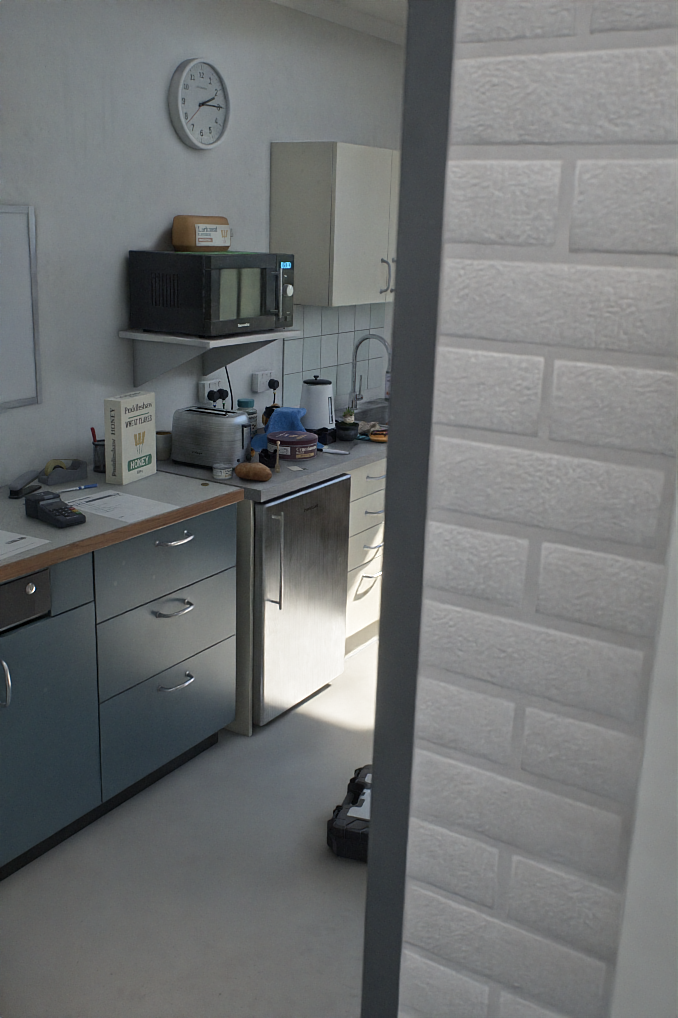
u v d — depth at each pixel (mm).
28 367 3139
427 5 905
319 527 3621
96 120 3217
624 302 872
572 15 844
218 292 3273
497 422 958
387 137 4727
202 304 3270
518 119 887
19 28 2916
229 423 3446
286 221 4025
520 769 1027
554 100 867
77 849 2878
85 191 3229
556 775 1005
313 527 3586
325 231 3940
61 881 2738
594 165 860
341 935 2567
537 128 879
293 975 2425
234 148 3811
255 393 4189
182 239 3494
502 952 1086
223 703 3360
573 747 988
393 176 4226
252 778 3275
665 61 813
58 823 2781
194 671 3193
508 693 1016
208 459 3492
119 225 3379
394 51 4652
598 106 848
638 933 806
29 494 2835
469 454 981
